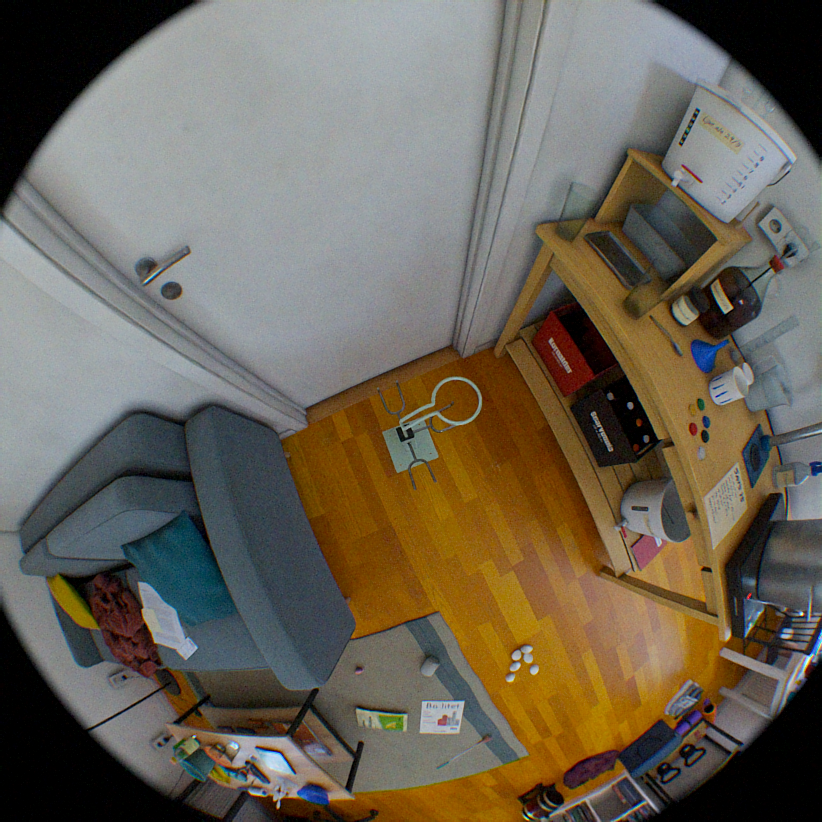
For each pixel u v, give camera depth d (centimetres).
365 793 59.4
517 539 111.7
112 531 40.9
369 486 118.5
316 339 84.2
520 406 128.0
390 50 18.4
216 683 82.3
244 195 33.2
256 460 80.3
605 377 115.3
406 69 22.4
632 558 92.5
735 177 19.3
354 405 128.3
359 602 104.1
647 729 64.6
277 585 58.8
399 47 18.1
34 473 30.9
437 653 96.5
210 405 72.0
